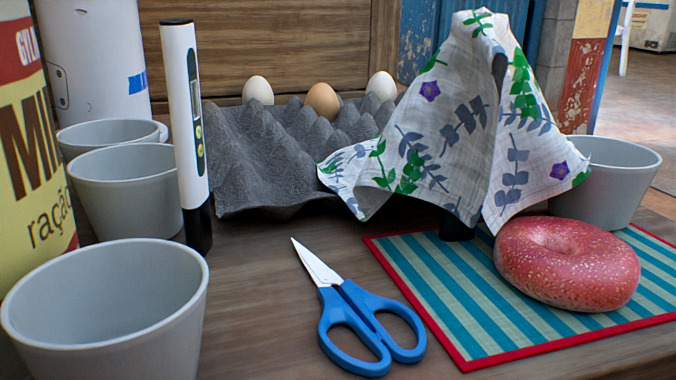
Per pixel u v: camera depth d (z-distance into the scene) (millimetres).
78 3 471
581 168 343
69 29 478
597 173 355
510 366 251
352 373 244
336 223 392
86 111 509
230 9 681
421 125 322
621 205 364
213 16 677
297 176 405
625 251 301
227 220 393
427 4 3535
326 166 435
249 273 324
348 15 736
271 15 701
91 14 478
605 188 358
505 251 314
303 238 369
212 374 242
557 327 276
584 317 285
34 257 228
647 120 3111
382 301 288
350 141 530
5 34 205
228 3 677
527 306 293
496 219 340
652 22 5866
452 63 313
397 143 319
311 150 508
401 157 320
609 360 256
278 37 715
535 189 342
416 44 3755
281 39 718
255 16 695
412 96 322
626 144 405
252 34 702
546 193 343
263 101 650
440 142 327
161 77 685
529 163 335
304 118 550
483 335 269
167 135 579
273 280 317
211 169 436
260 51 714
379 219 400
